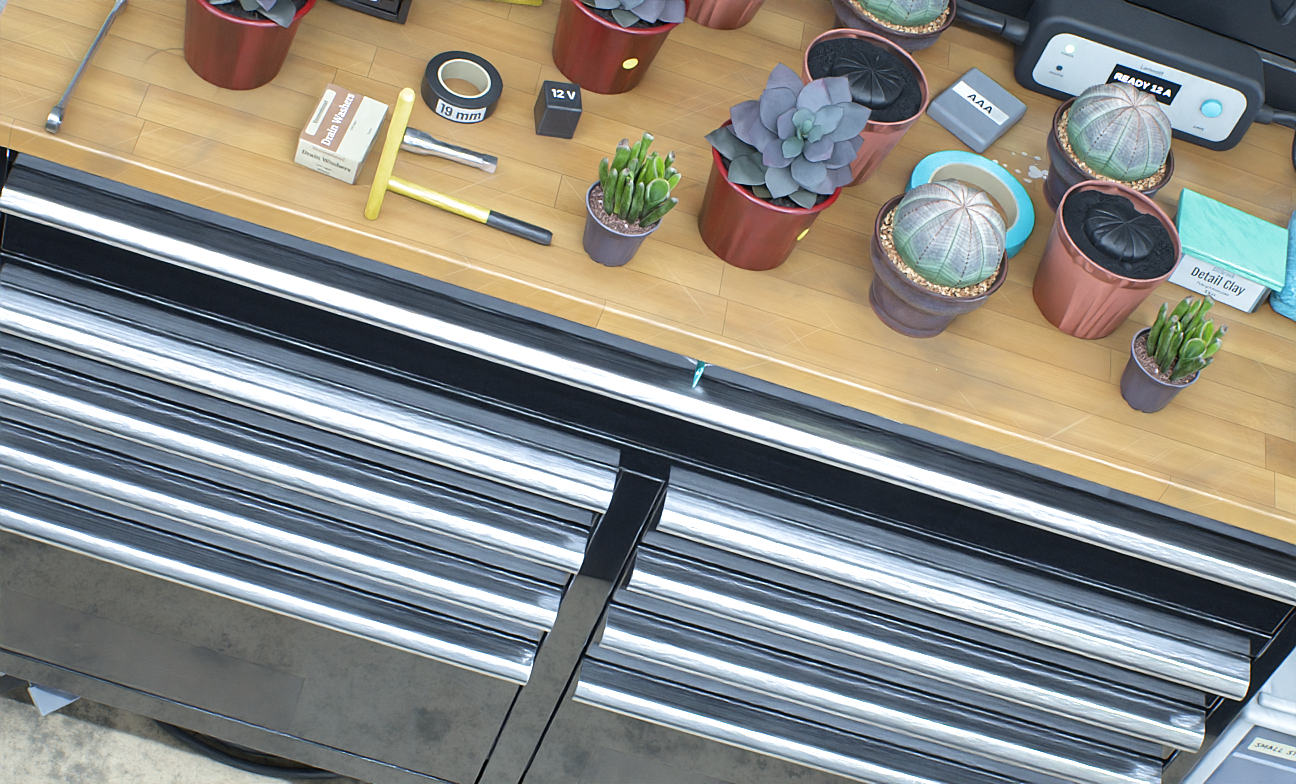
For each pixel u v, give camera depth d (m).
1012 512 2.040
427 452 2.084
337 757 2.501
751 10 2.141
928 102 2.173
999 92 2.184
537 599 2.238
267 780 2.667
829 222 2.046
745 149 1.943
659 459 2.099
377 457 2.147
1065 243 1.988
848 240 2.040
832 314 1.984
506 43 2.066
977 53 2.234
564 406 2.066
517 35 2.076
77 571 2.331
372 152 1.948
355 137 1.916
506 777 2.485
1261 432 2.044
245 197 1.884
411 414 2.092
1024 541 2.114
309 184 1.909
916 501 2.094
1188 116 2.216
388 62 2.014
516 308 1.989
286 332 2.046
